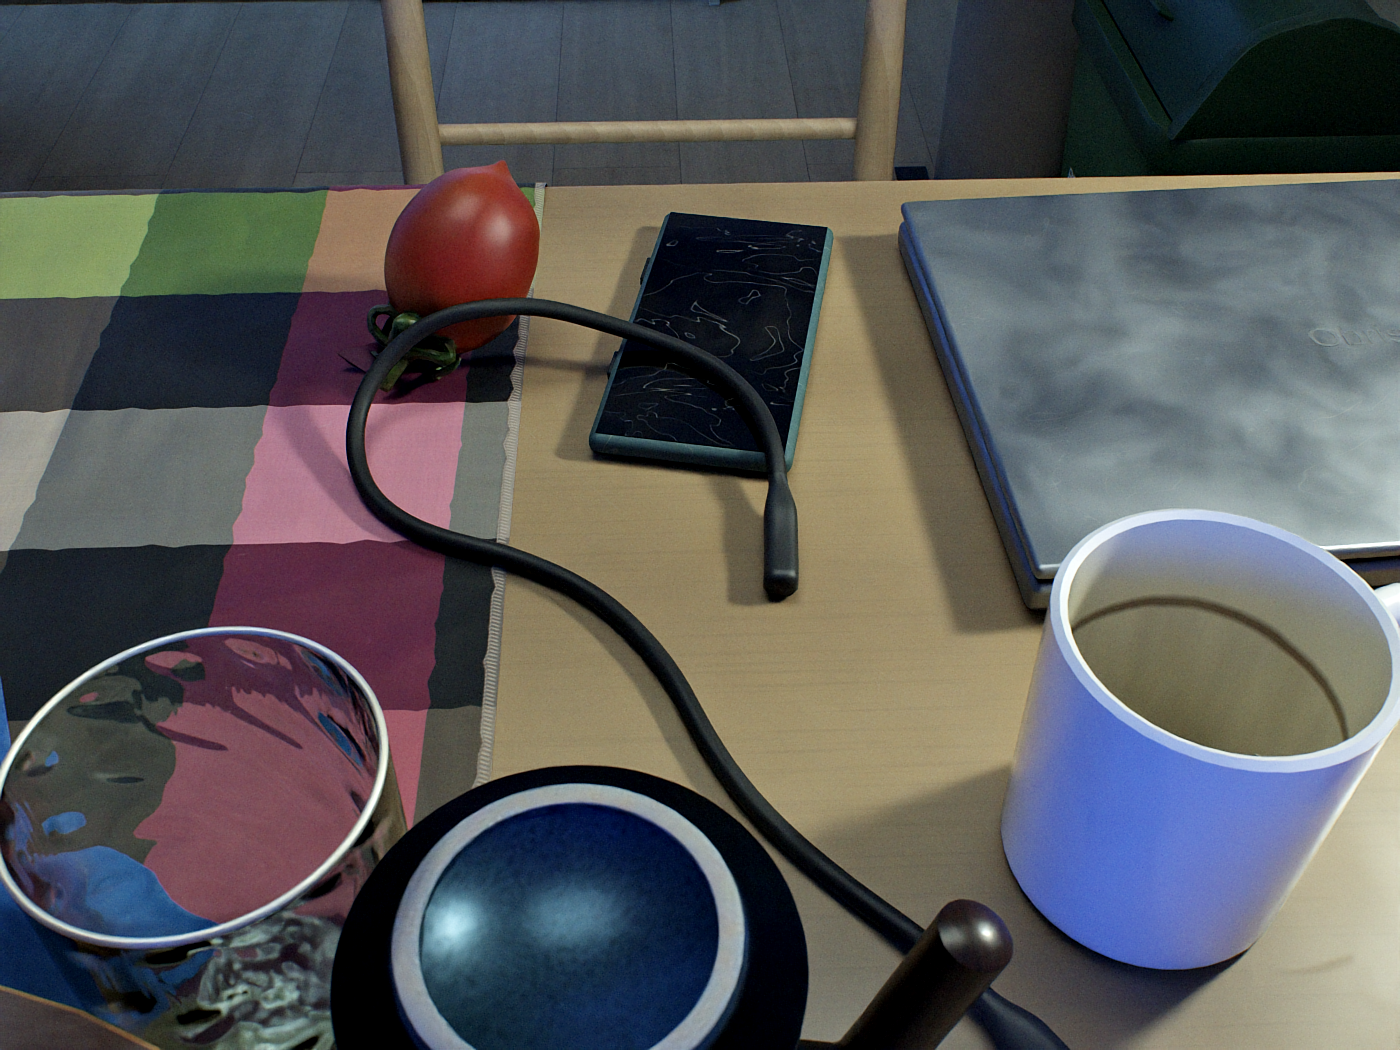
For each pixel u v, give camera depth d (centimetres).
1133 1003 36.2
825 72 231.0
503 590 46.3
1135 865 33.6
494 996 25.5
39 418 52.5
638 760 41.6
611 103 223.0
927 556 47.7
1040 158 176.3
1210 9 129.7
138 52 234.7
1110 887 34.7
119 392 53.6
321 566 47.1
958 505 49.5
